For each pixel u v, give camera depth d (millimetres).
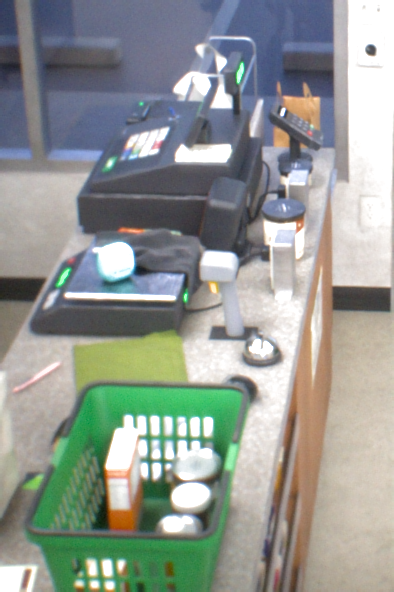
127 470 2370
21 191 4877
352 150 4769
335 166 4823
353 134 4745
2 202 4897
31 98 4760
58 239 4949
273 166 3956
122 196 3505
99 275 3125
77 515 2365
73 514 2344
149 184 3503
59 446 2337
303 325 3202
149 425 2521
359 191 4831
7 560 2413
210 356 3026
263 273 3374
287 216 3367
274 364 3000
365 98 4690
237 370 2976
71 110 6760
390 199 4839
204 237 3347
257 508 2551
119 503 2398
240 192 3377
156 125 3779
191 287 3218
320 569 3751
